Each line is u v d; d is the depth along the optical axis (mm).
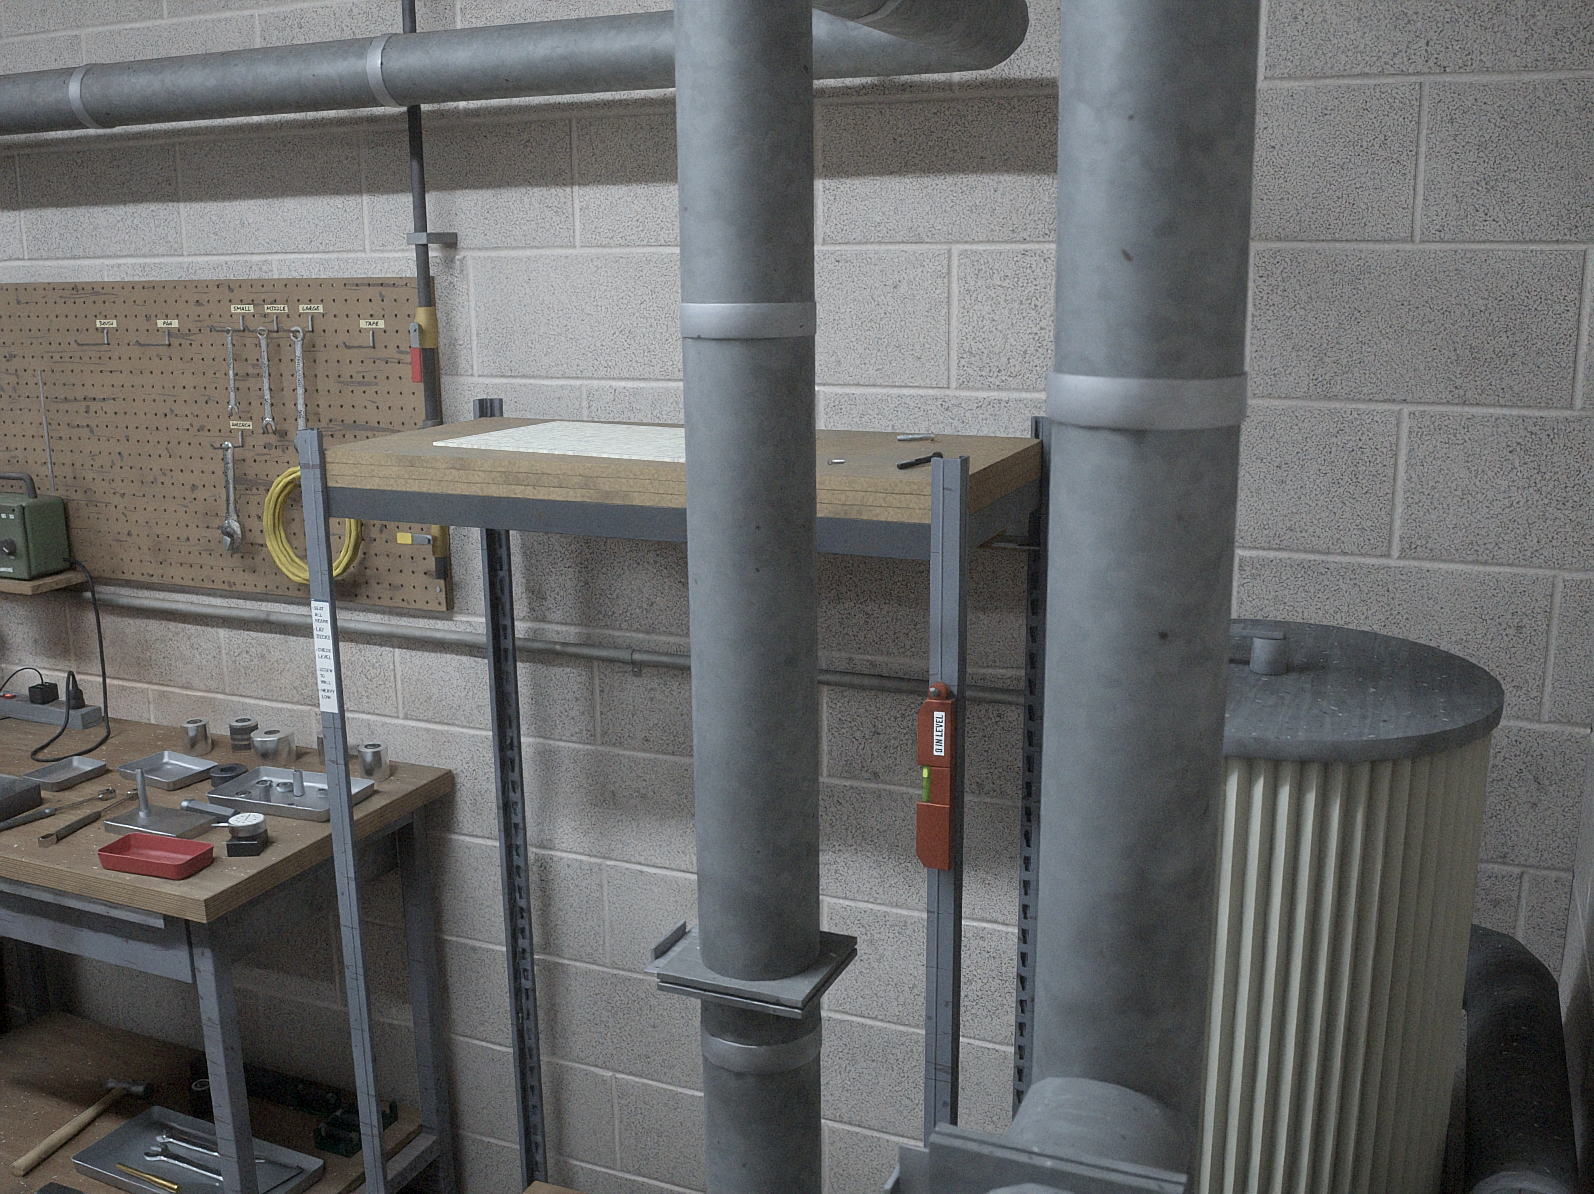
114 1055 3047
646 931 2611
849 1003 2481
